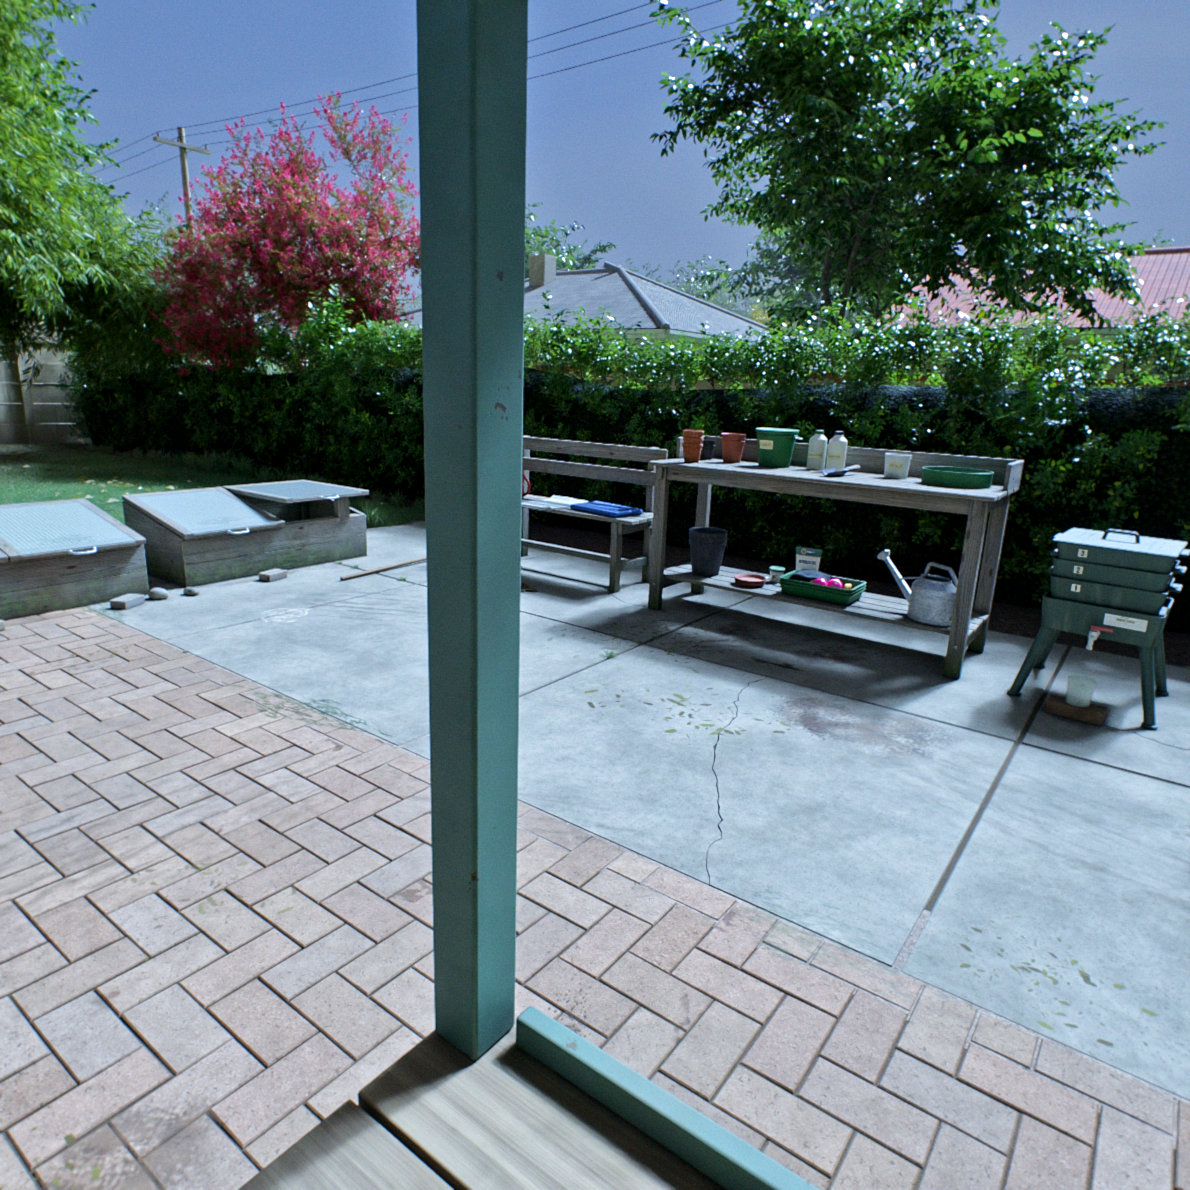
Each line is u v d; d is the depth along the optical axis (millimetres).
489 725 436
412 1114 449
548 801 2345
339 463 8415
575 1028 1519
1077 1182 1259
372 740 2694
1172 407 4246
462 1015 481
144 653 3428
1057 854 2172
